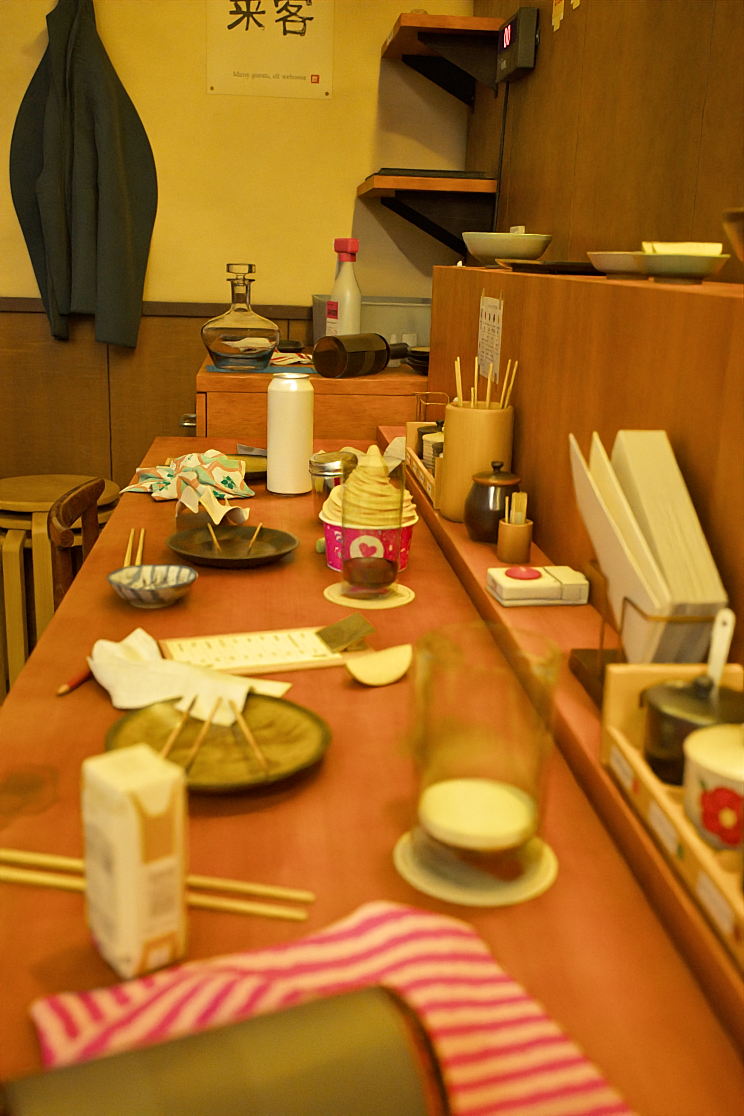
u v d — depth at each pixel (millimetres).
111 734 758
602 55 1644
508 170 2273
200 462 1643
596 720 791
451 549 1276
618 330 979
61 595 1617
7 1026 504
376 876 635
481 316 1592
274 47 2651
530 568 1071
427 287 2836
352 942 555
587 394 1072
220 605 1107
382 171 2386
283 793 728
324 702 878
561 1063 489
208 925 584
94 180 2621
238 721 786
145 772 526
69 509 1764
